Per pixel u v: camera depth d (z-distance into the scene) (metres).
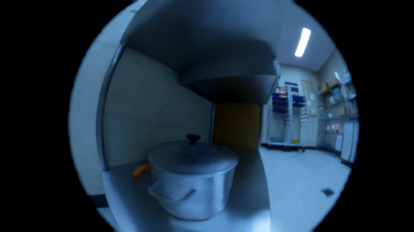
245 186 0.281
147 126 0.422
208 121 1.095
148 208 0.113
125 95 0.279
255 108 0.926
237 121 1.007
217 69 0.395
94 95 0.113
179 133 0.671
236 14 0.126
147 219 0.077
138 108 0.361
